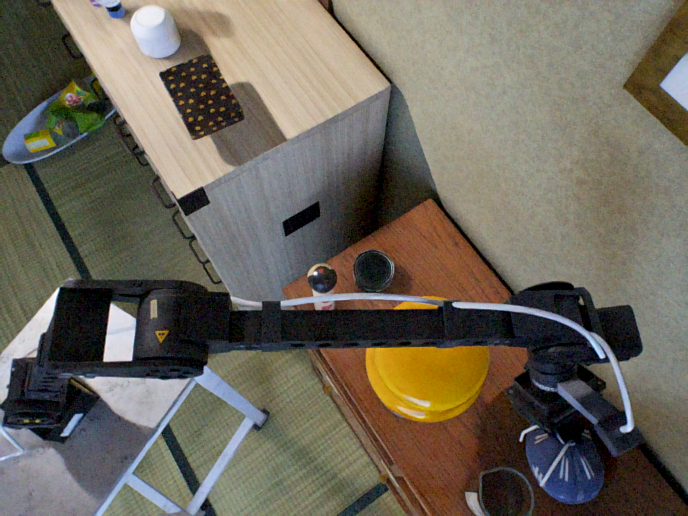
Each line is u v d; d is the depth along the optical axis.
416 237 1.152
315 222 1.393
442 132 1.038
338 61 1.095
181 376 0.509
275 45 1.109
